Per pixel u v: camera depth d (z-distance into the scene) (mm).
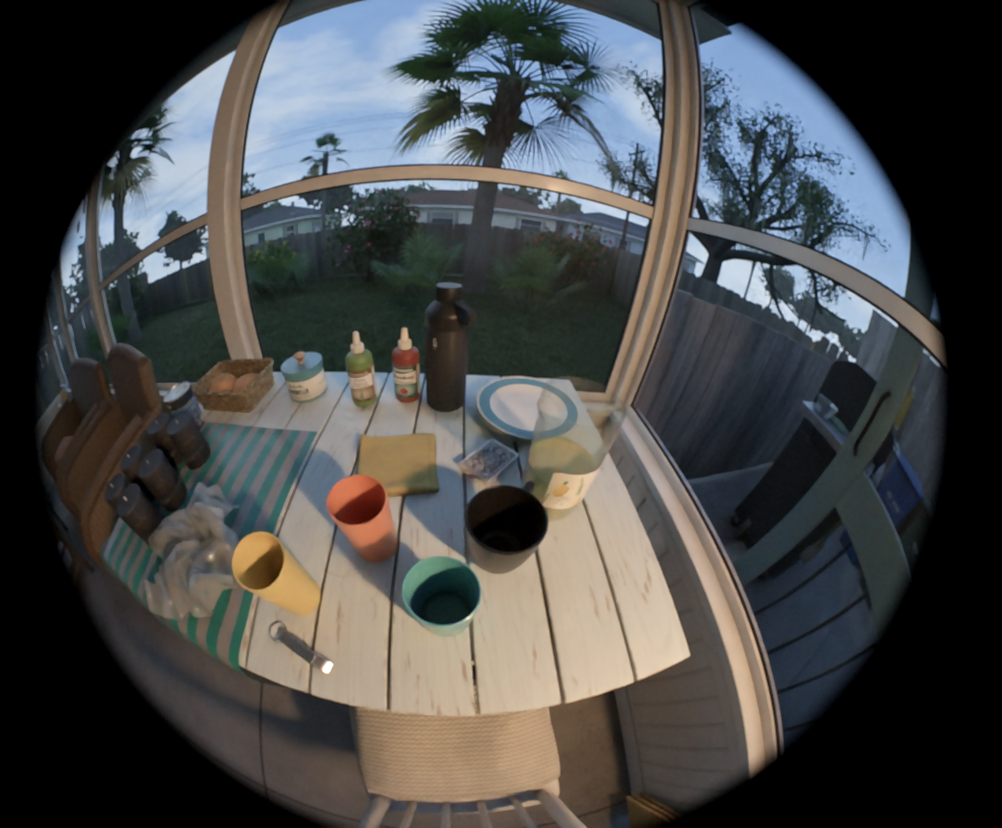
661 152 463
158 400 587
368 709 262
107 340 437
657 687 412
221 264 495
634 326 783
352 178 486
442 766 180
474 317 480
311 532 345
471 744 227
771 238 293
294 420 536
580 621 285
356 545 293
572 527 411
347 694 171
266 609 226
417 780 141
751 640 245
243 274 559
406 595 220
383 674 206
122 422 562
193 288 4841
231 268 520
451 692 201
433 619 276
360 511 348
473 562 353
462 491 454
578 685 210
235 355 670
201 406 514
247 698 310
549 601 311
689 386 988
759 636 258
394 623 265
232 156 324
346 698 166
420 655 236
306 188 473
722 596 370
